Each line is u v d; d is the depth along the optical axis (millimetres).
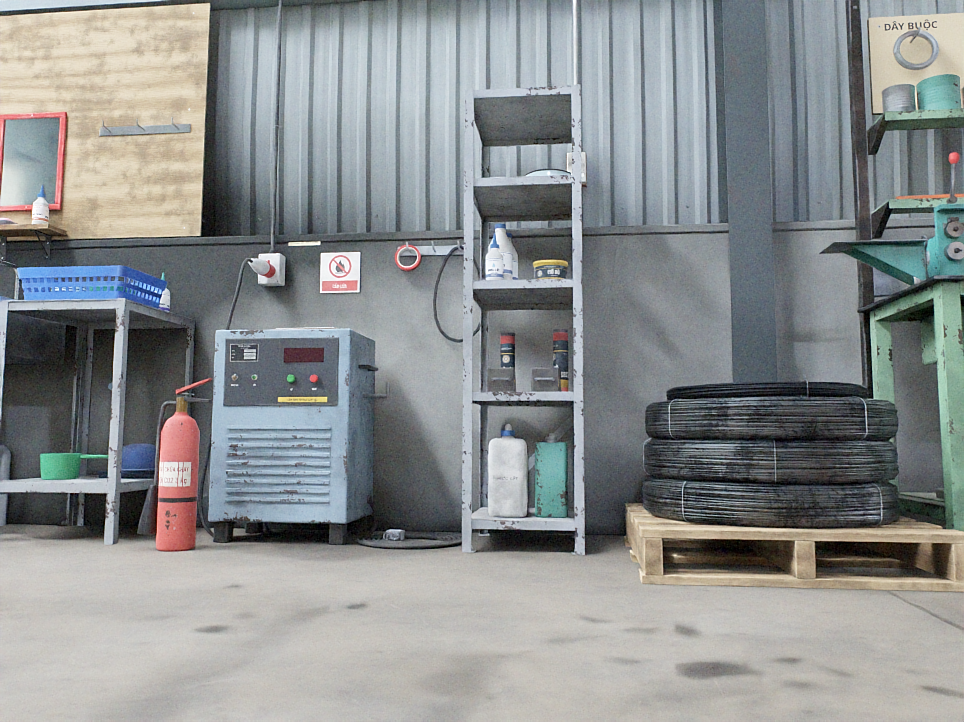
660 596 1805
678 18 3207
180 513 2480
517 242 3073
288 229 3344
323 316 3134
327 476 2637
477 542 2708
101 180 3307
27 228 3191
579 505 2449
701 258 2984
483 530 2925
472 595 1807
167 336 3202
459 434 3023
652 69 3196
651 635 1450
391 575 2062
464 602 1731
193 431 2529
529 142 3051
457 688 1141
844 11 3131
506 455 2565
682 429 2155
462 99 3277
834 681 1181
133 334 3220
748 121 2901
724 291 2962
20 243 3317
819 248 2937
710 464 2082
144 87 3328
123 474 2917
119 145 3314
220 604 1700
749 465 2025
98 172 3313
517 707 1062
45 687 1138
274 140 3199
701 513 2083
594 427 2966
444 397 3044
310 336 2694
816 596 1812
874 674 1217
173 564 2222
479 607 1681
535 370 2610
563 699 1095
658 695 1114
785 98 3124
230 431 2693
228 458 2684
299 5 3408
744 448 2031
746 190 2876
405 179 3290
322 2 3371
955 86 2660
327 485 2634
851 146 3086
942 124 2744
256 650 1338
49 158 3336
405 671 1222
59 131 3344
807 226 2947
